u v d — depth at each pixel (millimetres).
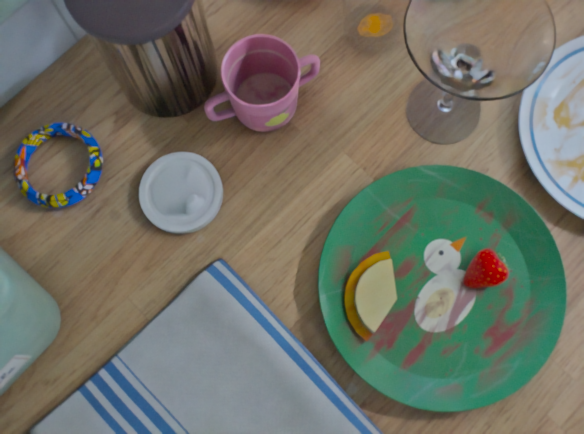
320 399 634
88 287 682
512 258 680
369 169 707
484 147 711
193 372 655
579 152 702
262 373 648
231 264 685
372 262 671
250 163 711
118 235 694
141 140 719
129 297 679
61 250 691
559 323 648
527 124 699
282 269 683
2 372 604
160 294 679
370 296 655
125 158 714
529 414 647
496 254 661
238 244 690
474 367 655
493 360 656
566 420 645
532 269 673
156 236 694
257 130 713
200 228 693
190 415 645
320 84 731
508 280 675
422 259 681
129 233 695
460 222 689
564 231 689
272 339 651
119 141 719
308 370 644
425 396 638
